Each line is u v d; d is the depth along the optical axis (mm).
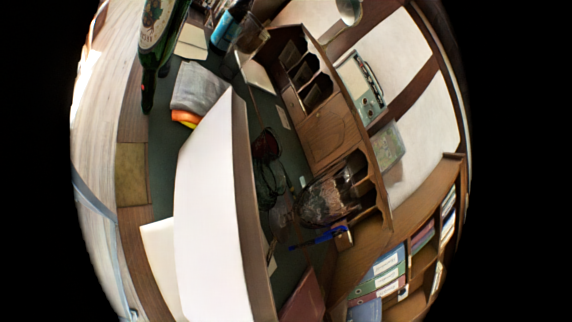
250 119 367
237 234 67
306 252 315
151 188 114
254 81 473
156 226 101
